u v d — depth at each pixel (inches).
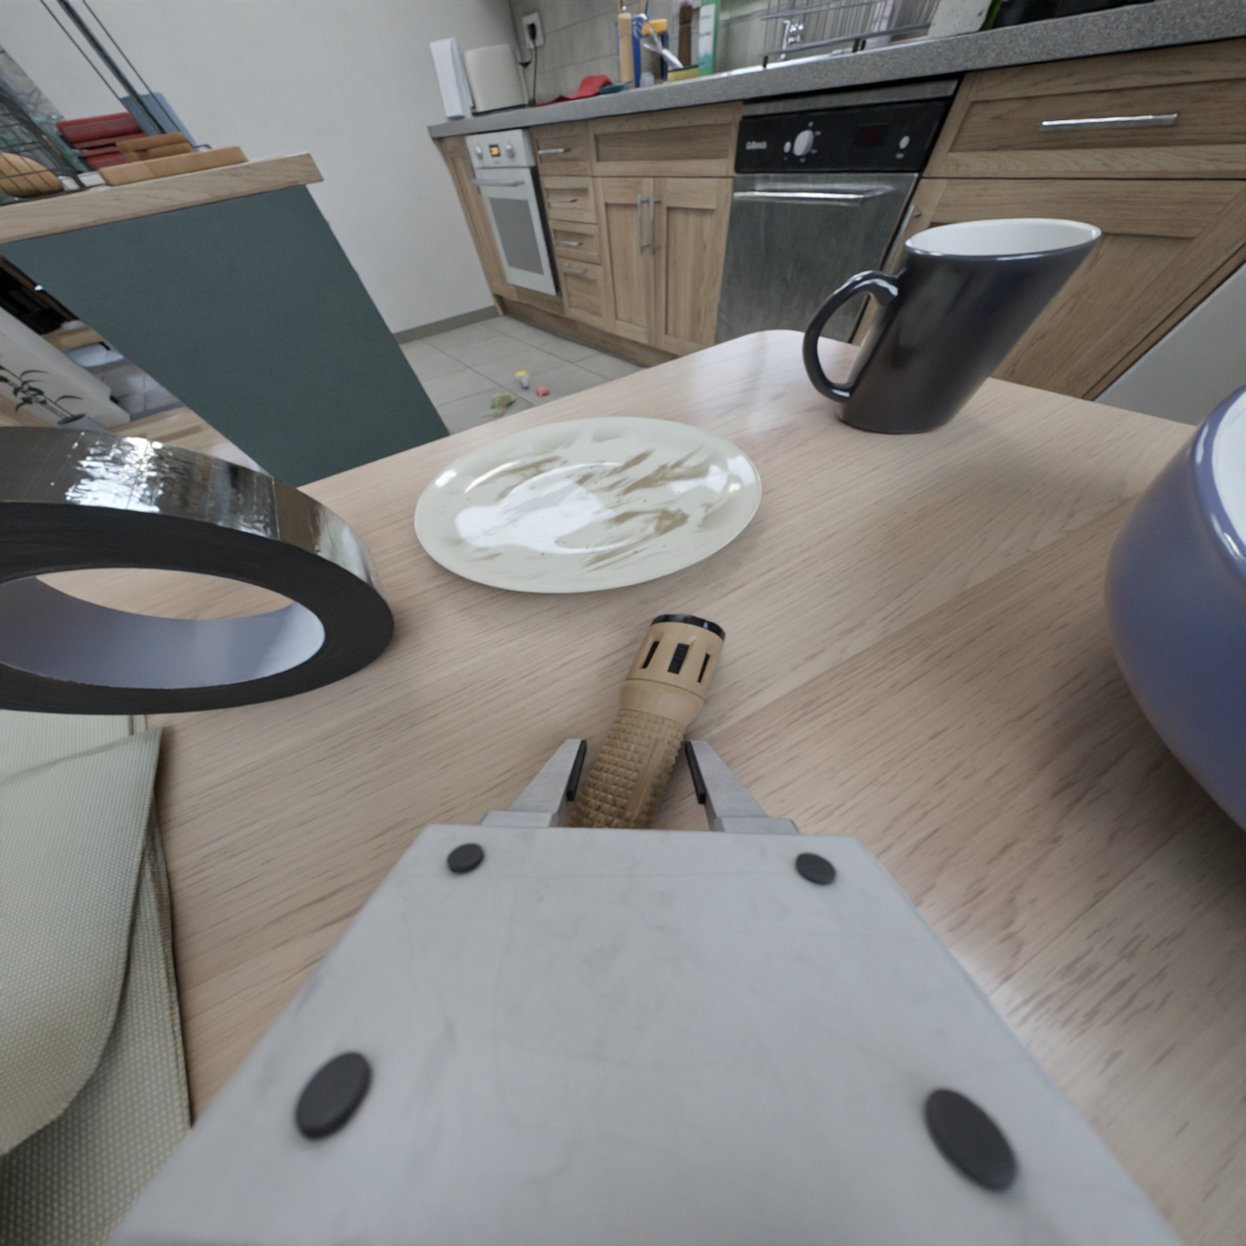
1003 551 7.36
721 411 11.47
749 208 44.65
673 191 50.37
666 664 5.37
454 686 6.87
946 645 6.35
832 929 2.11
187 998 4.69
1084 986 3.98
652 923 2.16
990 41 26.45
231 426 39.38
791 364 12.76
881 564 7.48
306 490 11.30
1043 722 5.51
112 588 9.54
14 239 26.13
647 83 55.59
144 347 32.55
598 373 80.01
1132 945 4.12
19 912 5.13
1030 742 5.37
